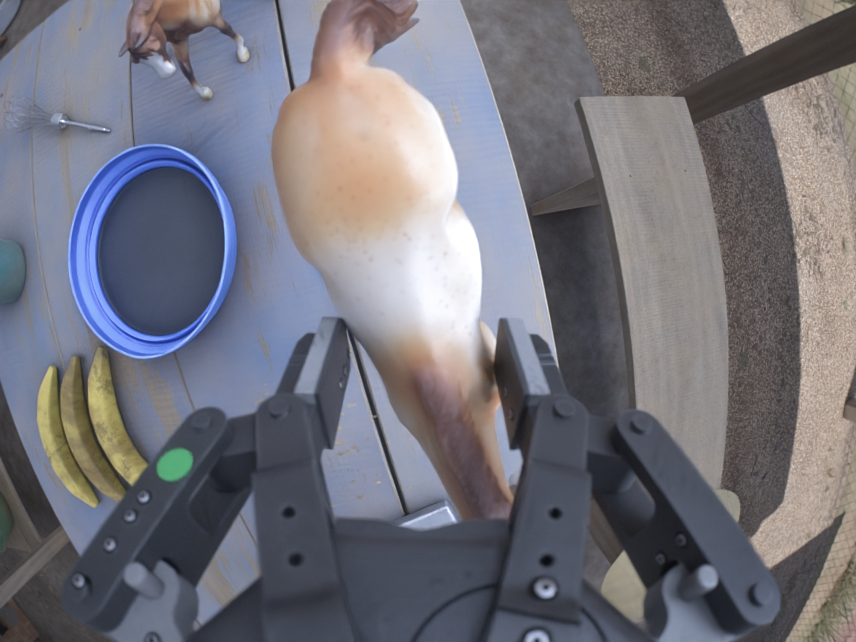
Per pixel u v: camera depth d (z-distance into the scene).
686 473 0.067
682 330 0.639
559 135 0.996
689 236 0.613
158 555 0.056
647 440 0.075
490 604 0.050
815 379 1.195
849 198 1.074
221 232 0.291
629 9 0.932
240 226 0.293
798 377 1.183
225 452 0.079
